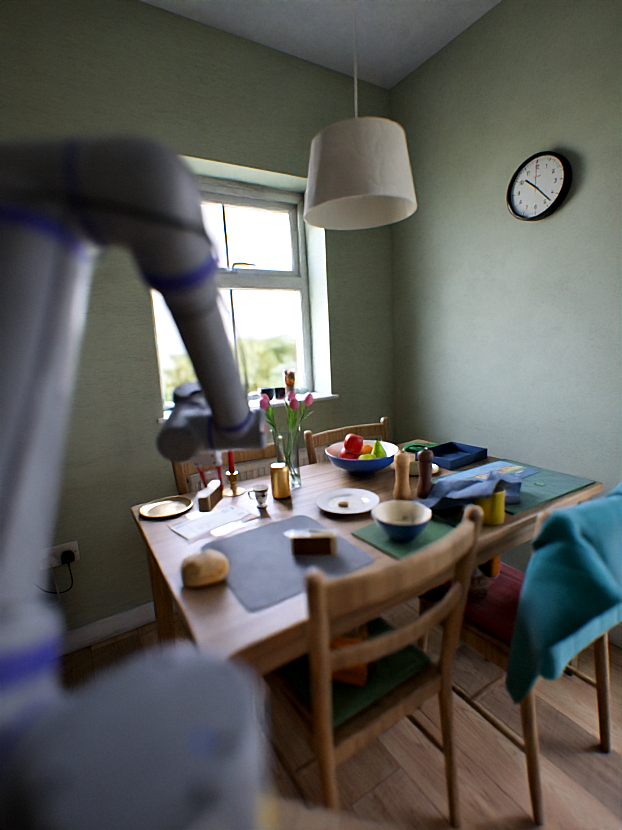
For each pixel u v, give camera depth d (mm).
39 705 327
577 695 1440
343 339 2335
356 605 740
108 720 300
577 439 1689
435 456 1792
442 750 1080
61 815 239
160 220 467
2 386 375
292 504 1351
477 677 1537
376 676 990
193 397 1022
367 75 2148
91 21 1544
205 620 801
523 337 1824
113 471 1785
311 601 710
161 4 1638
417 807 1124
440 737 1315
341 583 725
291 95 1990
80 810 242
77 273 468
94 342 1684
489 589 1309
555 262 1668
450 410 2225
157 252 506
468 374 2096
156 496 1896
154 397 1836
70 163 442
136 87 1647
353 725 898
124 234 483
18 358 390
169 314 622
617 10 1391
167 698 316
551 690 1465
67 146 448
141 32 1632
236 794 259
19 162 443
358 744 903
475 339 2033
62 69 1517
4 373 379
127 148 444
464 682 1518
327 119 2107
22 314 402
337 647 965
